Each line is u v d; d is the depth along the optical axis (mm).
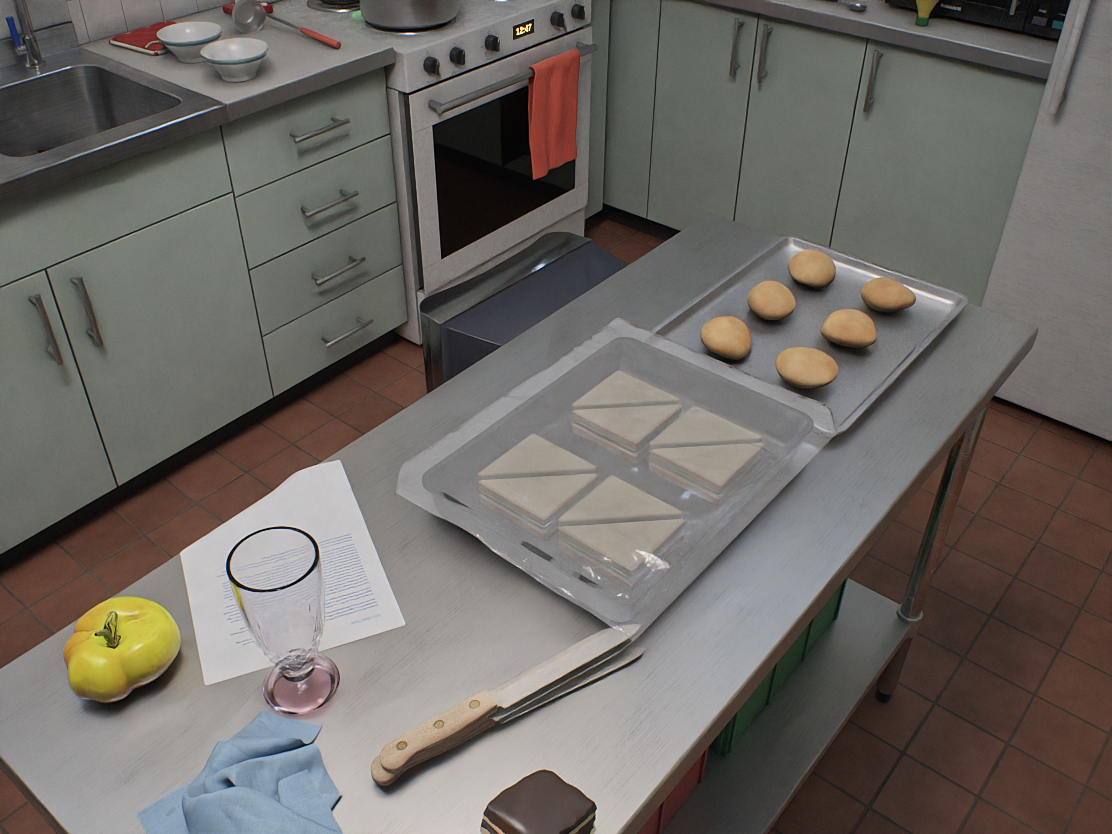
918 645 2219
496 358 1499
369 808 928
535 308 2005
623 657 1058
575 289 2063
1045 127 2444
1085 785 1947
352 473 1295
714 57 3109
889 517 1259
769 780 1678
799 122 3028
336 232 2693
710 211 3392
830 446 1340
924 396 1428
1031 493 2610
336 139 2568
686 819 1623
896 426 1374
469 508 1166
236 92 2285
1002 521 2528
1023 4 2579
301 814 906
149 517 2530
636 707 1016
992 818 1893
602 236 3700
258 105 2300
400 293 2983
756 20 2963
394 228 2857
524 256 2157
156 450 2512
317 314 2757
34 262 2077
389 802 933
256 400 2707
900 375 1468
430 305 2001
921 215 2918
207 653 1066
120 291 2259
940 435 1359
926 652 2204
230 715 1007
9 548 2294
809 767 1698
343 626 1096
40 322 2139
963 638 2234
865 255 3095
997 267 2686
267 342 2657
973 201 2800
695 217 3444
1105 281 2522
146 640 1005
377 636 1087
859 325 1484
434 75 2646
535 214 3213
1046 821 1888
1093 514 2548
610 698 1025
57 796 935
